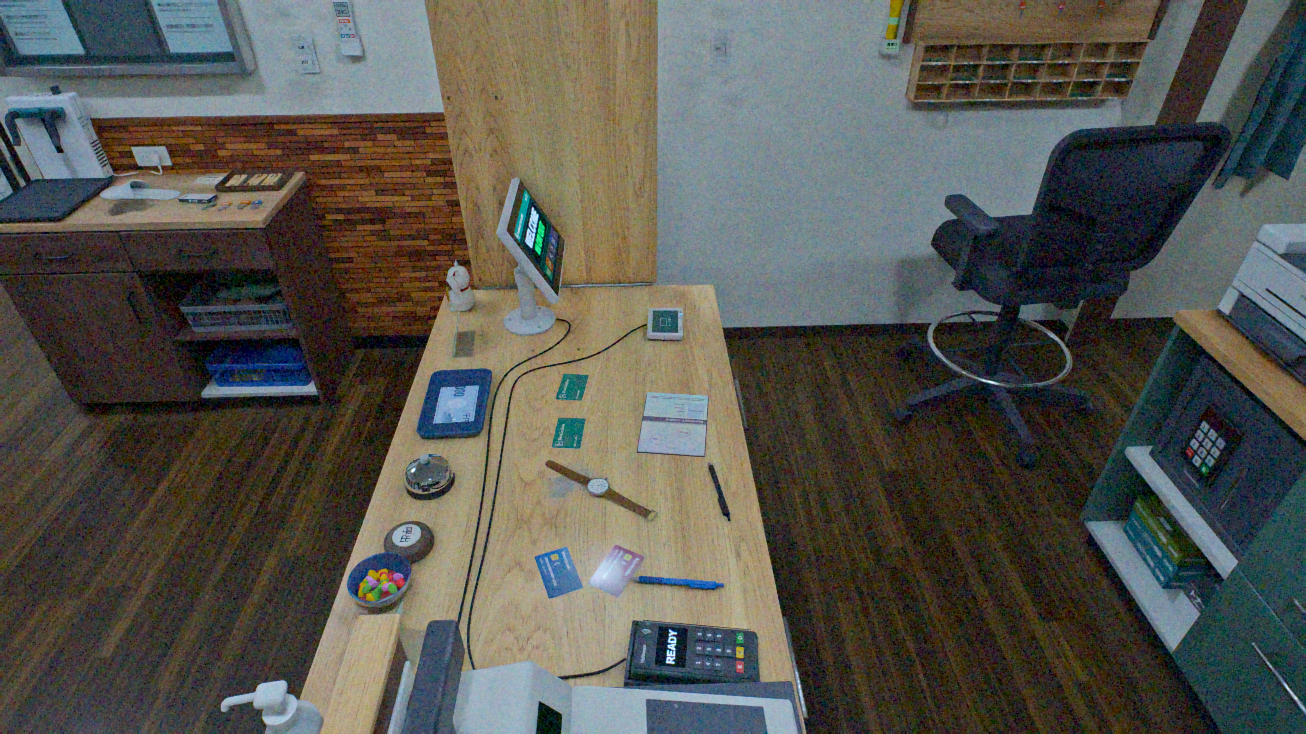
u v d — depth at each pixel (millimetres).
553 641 1044
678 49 2512
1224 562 1748
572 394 1488
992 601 2145
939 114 2674
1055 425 2760
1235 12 2393
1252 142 2723
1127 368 3041
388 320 3107
